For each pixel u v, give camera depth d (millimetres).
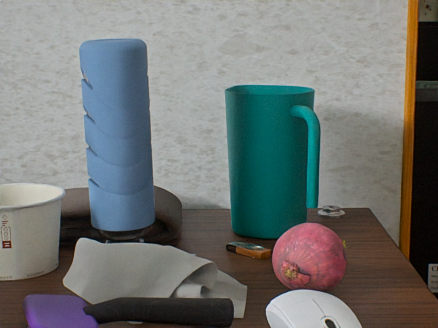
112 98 846
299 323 661
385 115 1153
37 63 1139
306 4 1123
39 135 1159
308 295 695
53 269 889
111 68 840
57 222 885
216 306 716
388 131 1157
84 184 1172
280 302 693
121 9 1125
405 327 724
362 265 899
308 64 1139
